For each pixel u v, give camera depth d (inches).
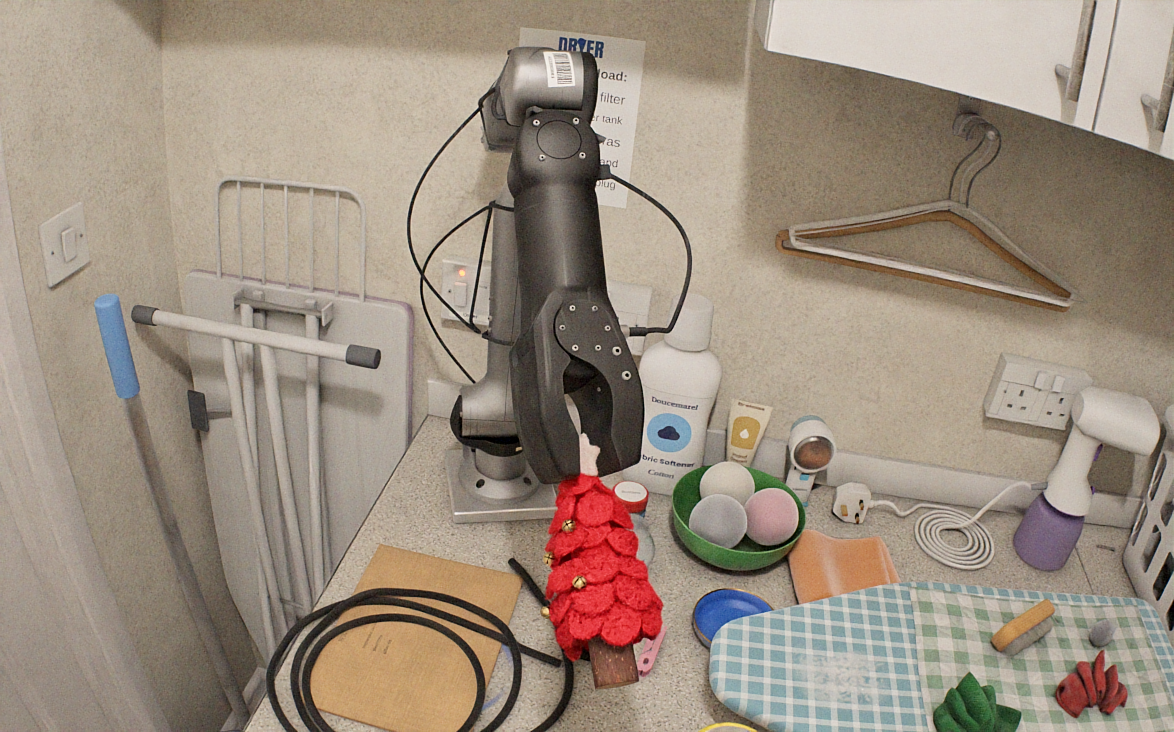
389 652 31.67
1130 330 36.63
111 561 42.86
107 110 36.29
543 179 23.51
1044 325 37.75
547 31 35.93
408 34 37.15
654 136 37.53
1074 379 37.39
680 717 30.26
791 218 38.13
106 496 41.96
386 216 42.15
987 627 30.36
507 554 37.87
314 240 43.64
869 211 37.12
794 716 26.48
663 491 42.60
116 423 42.32
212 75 39.84
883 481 43.60
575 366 22.45
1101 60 21.13
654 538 39.73
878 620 30.81
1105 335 37.13
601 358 22.22
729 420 42.01
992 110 33.35
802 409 42.98
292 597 54.54
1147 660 27.96
